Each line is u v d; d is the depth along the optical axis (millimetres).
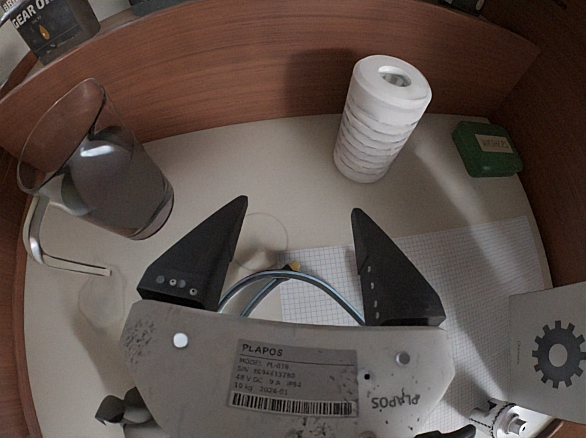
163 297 90
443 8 151
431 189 263
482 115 309
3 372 124
